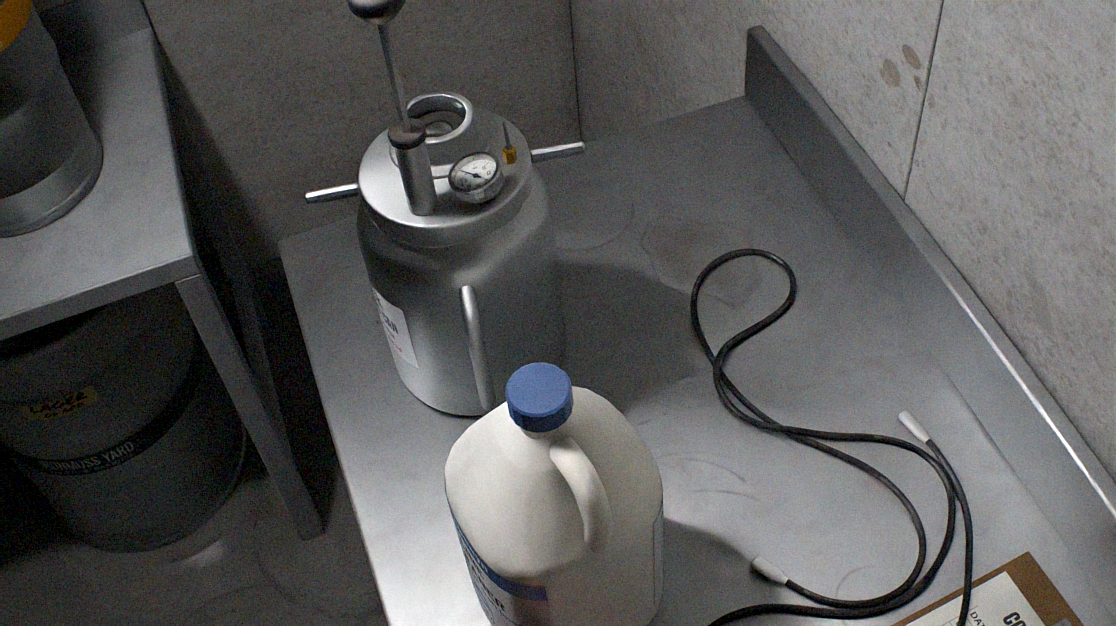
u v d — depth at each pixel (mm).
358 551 2051
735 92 1484
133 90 1721
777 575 983
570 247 1254
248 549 2069
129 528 2016
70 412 1746
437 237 941
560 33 2160
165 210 1546
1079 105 820
